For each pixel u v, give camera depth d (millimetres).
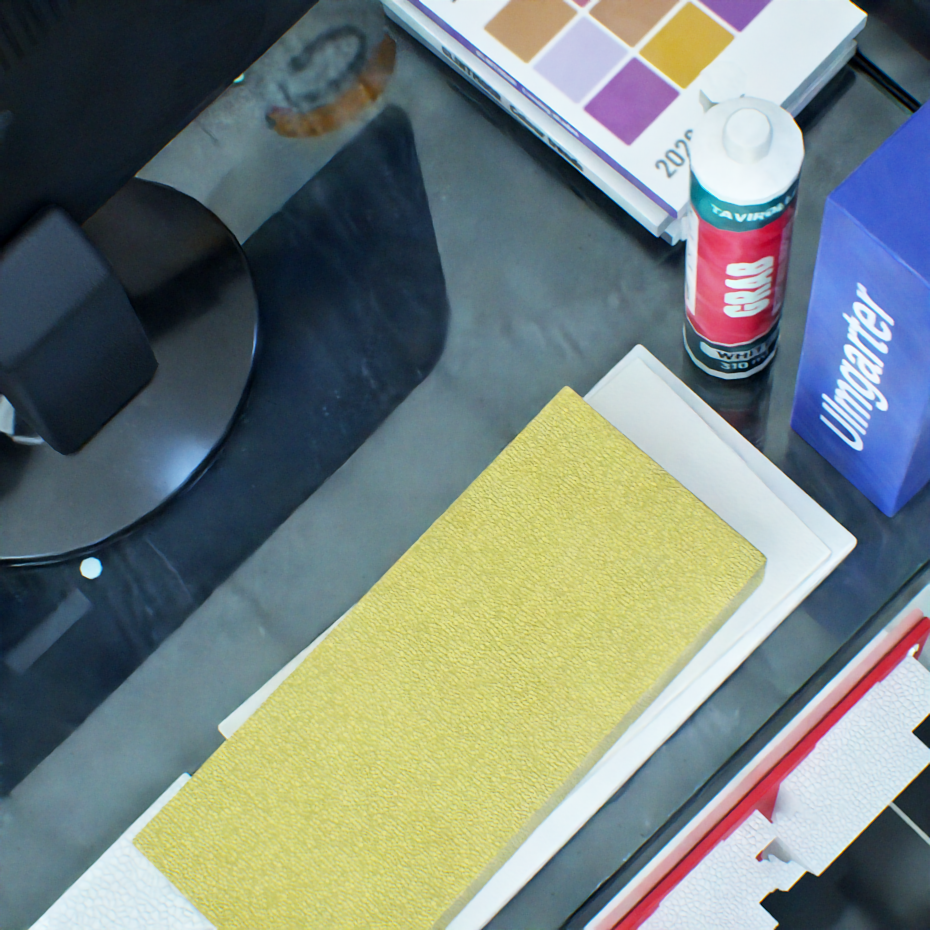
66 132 1013
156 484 1179
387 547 1184
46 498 1178
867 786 1741
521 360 1210
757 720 1140
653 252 1223
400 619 1094
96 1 960
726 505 1140
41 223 1029
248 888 1060
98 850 1147
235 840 1068
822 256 970
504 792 1065
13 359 1035
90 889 1111
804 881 2121
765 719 1140
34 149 1003
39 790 1159
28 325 1034
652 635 1082
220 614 1180
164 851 1069
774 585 1126
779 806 1641
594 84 1203
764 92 1194
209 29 1046
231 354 1198
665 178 1183
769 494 1140
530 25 1217
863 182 921
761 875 1738
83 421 1151
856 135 1234
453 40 1231
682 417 1157
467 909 1101
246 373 1196
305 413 1210
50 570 1195
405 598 1097
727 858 1575
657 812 1130
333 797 1070
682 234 1123
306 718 1083
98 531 1175
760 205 991
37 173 1018
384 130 1258
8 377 1046
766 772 1547
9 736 1169
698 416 1157
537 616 1089
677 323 1209
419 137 1255
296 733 1081
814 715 1518
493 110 1257
